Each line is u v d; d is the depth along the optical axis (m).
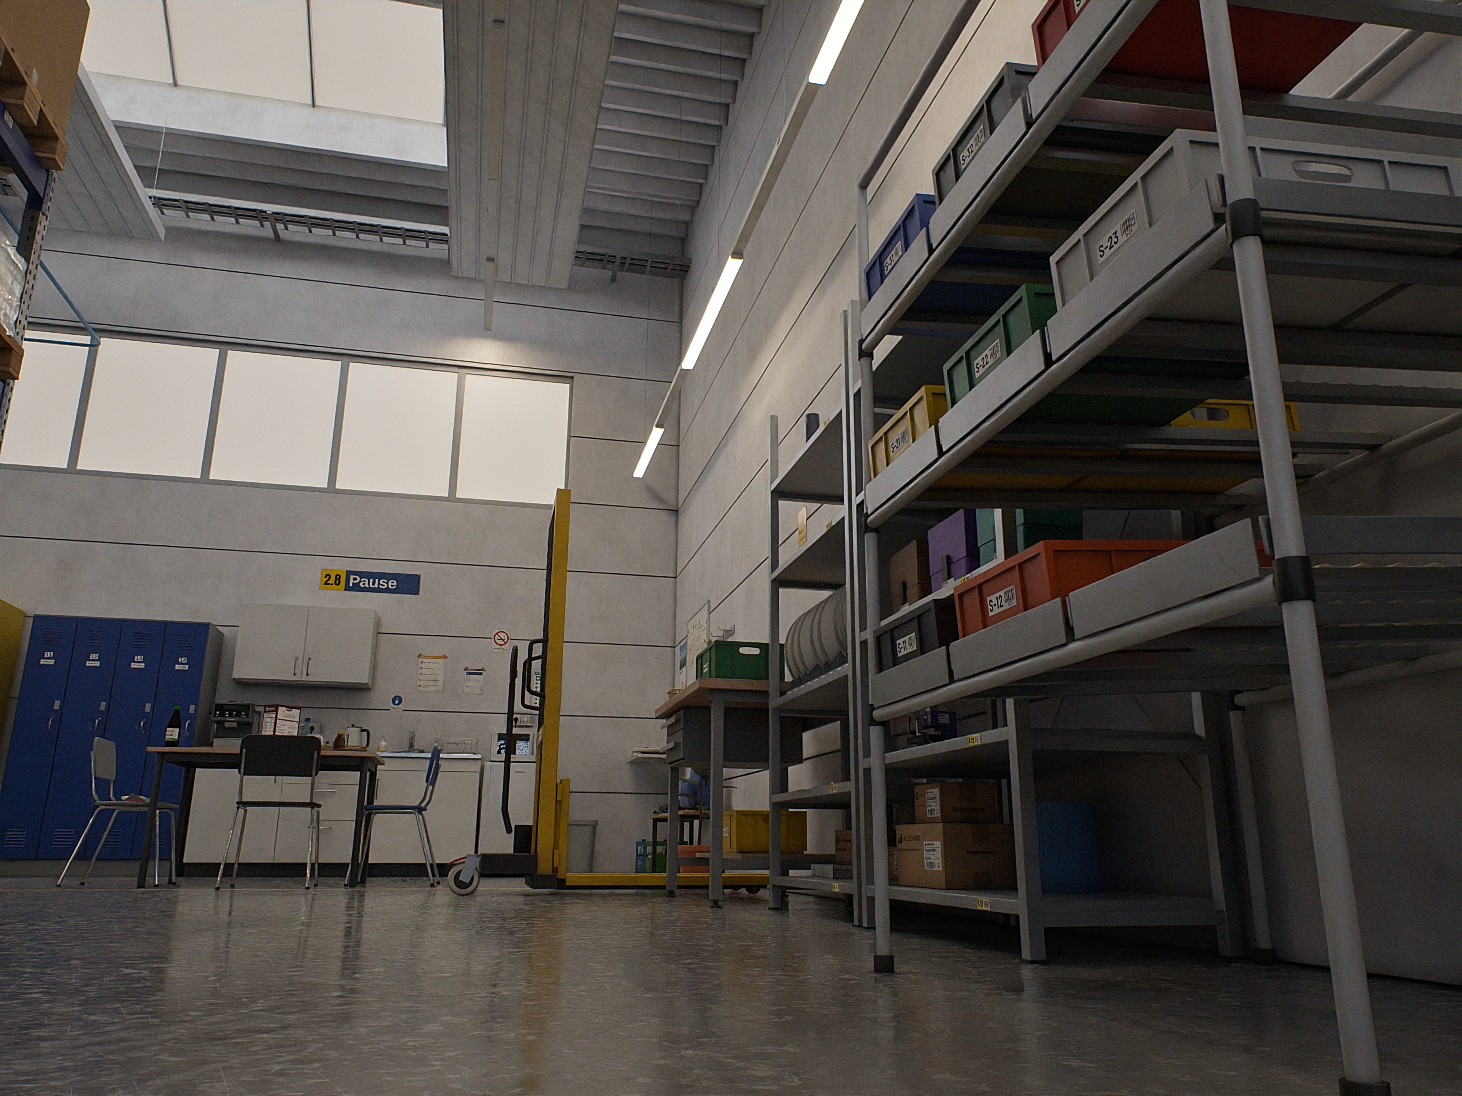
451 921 3.331
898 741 4.329
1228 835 2.369
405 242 9.747
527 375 9.921
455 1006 1.564
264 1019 1.438
